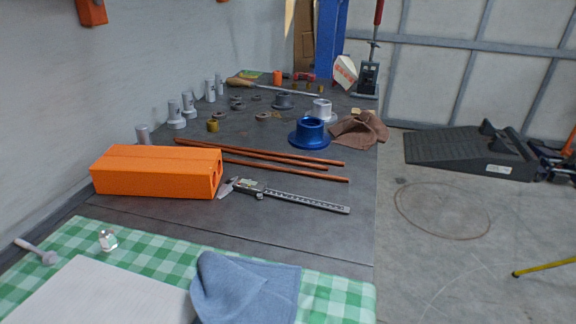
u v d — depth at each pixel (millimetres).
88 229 494
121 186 558
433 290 1493
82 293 395
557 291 1502
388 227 1860
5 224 494
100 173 545
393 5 2559
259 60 1553
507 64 2560
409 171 2397
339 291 414
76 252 453
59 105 555
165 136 774
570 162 2159
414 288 1501
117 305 384
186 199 568
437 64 2697
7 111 471
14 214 506
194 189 556
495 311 1404
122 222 511
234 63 1268
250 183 594
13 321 359
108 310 378
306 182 627
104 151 677
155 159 574
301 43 2210
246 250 470
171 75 868
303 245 483
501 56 2543
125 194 567
